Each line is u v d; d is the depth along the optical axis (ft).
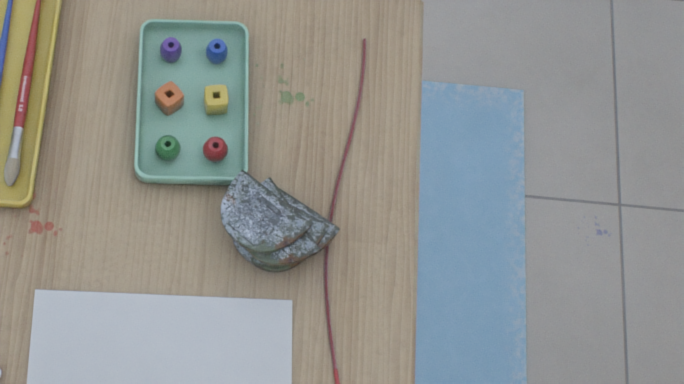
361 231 3.250
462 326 5.056
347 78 3.416
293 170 3.309
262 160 3.317
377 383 3.101
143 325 3.134
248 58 3.367
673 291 5.143
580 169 5.336
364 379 3.104
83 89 3.379
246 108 3.308
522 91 5.463
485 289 5.118
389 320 3.162
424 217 5.228
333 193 3.288
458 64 5.508
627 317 5.096
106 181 3.281
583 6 5.638
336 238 3.241
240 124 3.340
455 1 5.628
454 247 5.182
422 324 5.054
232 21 3.407
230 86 3.385
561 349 5.037
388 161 3.327
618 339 5.060
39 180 3.276
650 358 5.034
